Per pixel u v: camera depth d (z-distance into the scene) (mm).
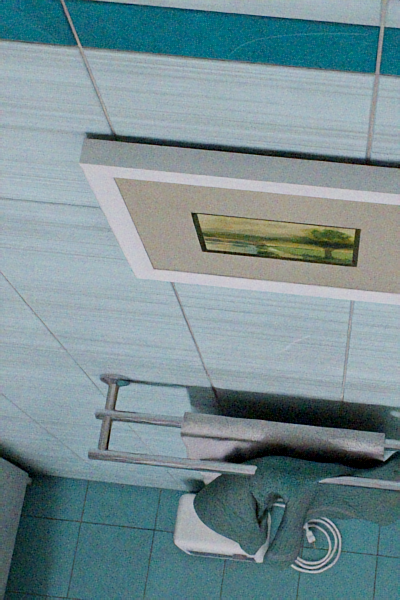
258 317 1115
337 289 932
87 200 857
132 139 741
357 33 582
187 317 1145
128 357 1346
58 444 2086
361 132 692
